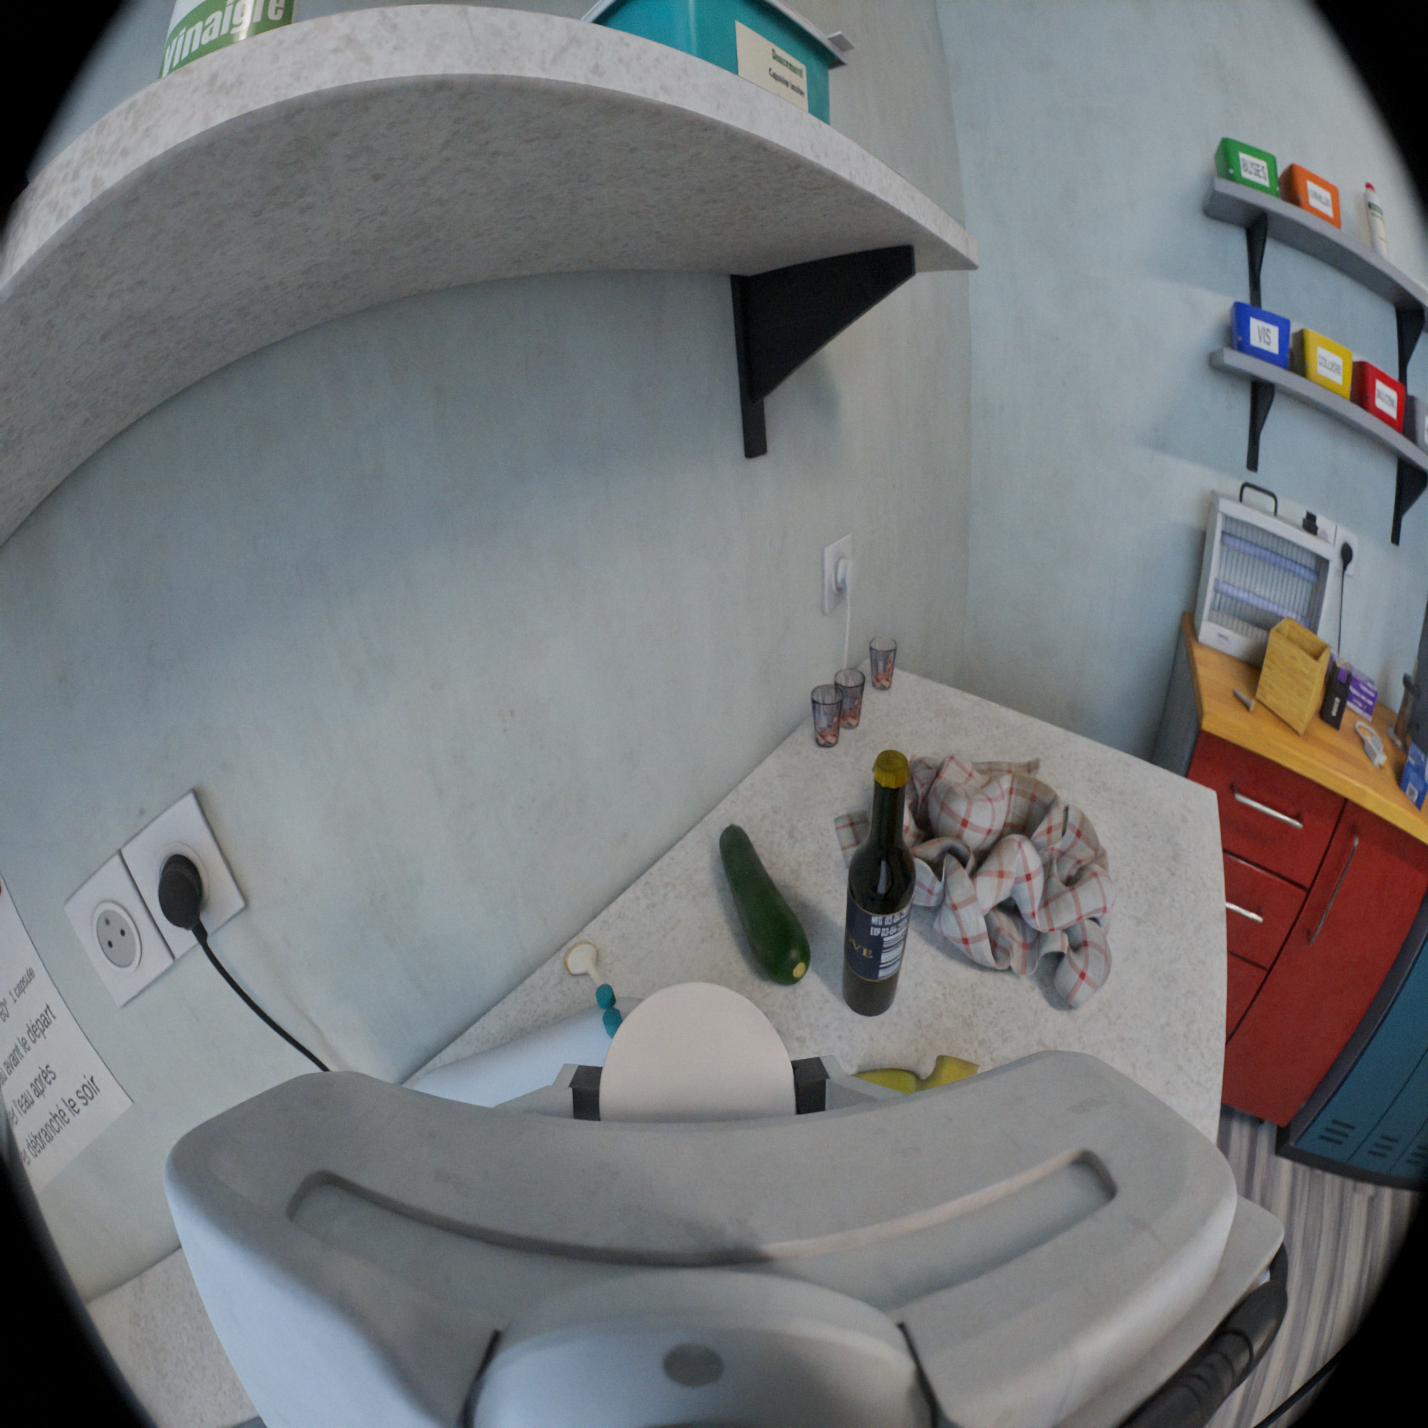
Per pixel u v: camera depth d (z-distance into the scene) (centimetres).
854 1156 7.7
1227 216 45.5
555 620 43.7
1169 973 33.1
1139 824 48.0
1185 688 78.0
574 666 46.3
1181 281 64.4
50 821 10.7
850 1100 11.6
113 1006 14.7
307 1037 30.2
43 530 8.6
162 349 10.6
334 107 7.0
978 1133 7.5
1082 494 103.7
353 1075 8.7
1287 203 26.9
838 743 71.0
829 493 72.4
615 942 49.6
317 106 6.5
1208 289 59.6
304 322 20.4
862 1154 7.7
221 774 23.6
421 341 29.3
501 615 39.7
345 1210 5.1
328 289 18.4
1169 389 77.1
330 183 10.3
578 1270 5.5
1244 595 68.3
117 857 15.9
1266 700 56.1
